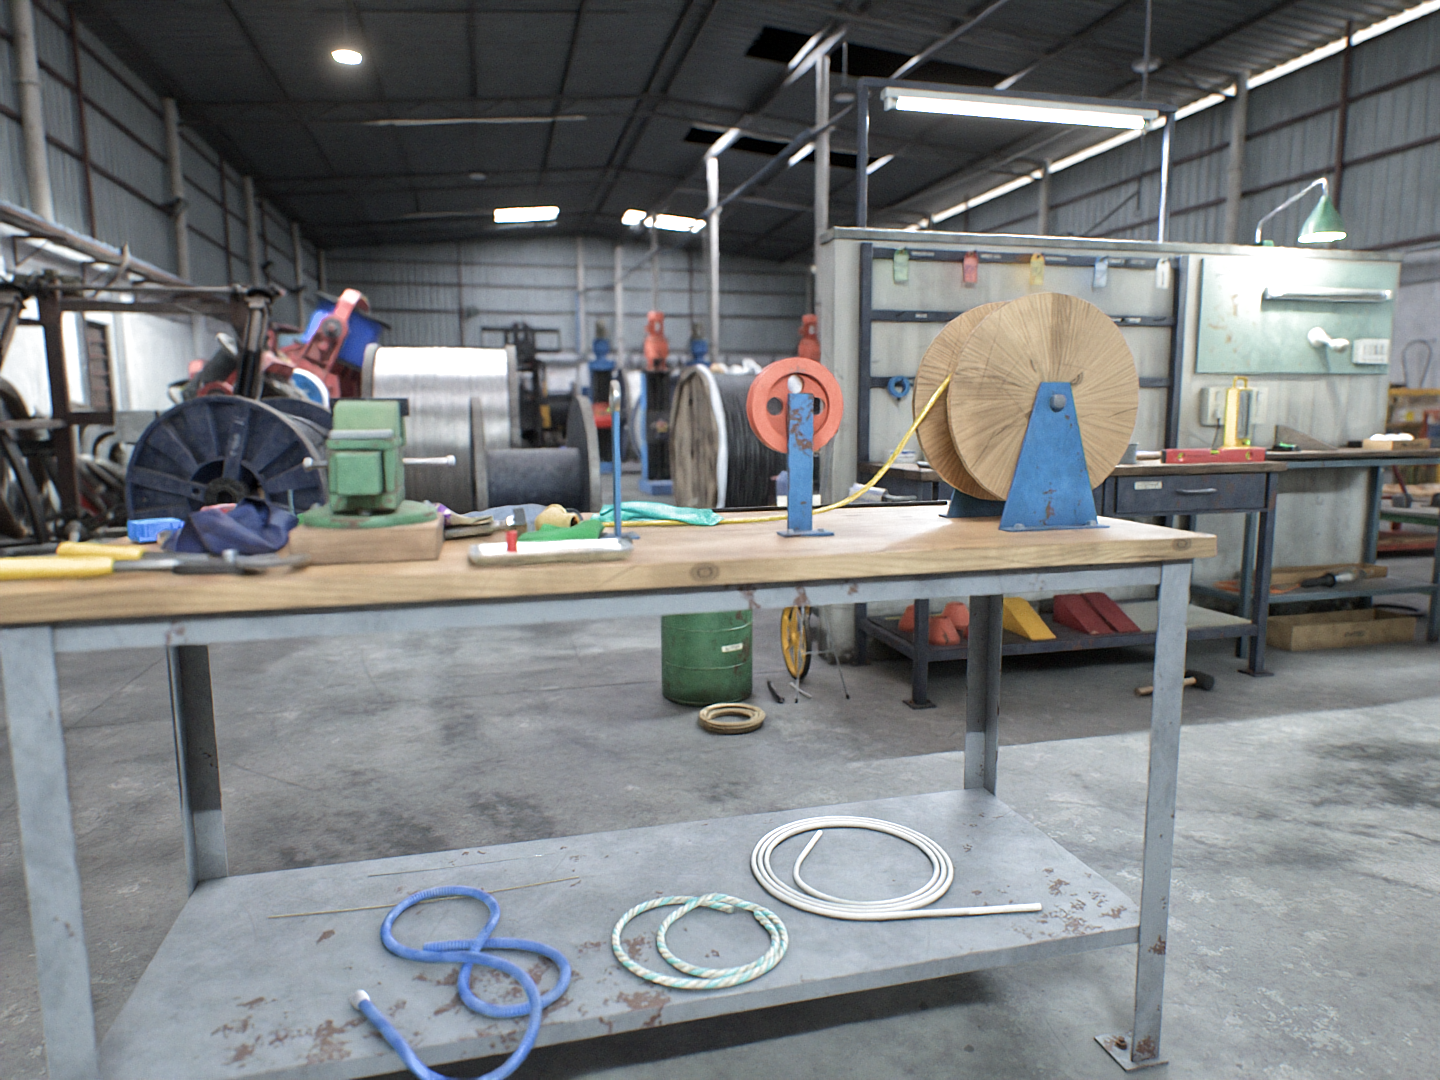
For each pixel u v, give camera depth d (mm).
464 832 2298
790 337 29434
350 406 1211
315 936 1423
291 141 16005
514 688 3491
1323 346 4168
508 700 3346
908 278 3644
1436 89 10157
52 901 1039
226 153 16331
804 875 1600
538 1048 1516
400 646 4129
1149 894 1429
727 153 18288
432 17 11598
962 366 1404
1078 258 3785
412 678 3631
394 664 3834
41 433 7956
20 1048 1525
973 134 16044
